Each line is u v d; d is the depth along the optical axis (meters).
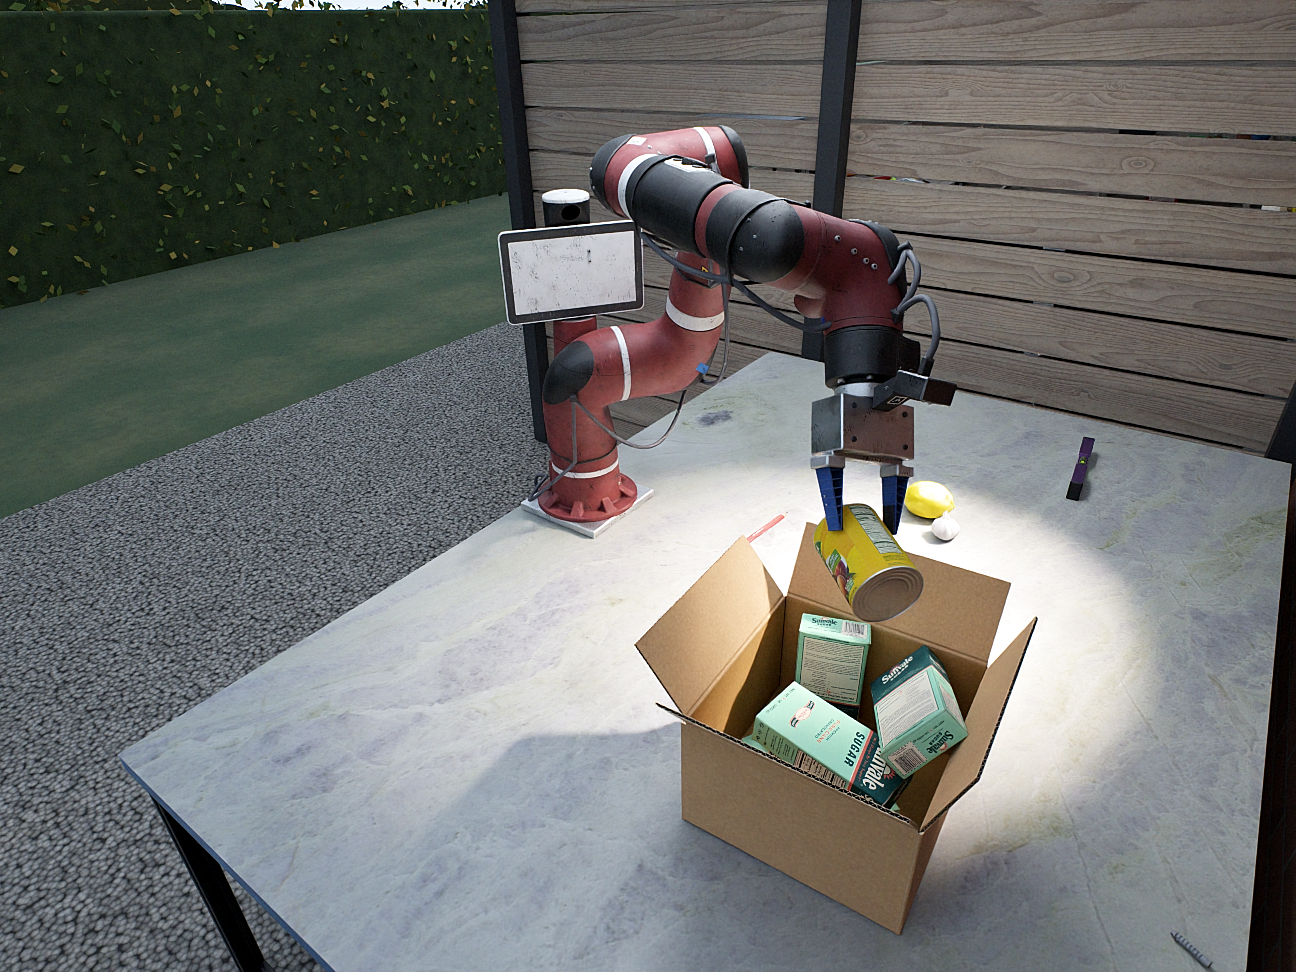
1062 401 2.291
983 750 0.760
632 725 1.151
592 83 2.748
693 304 1.339
